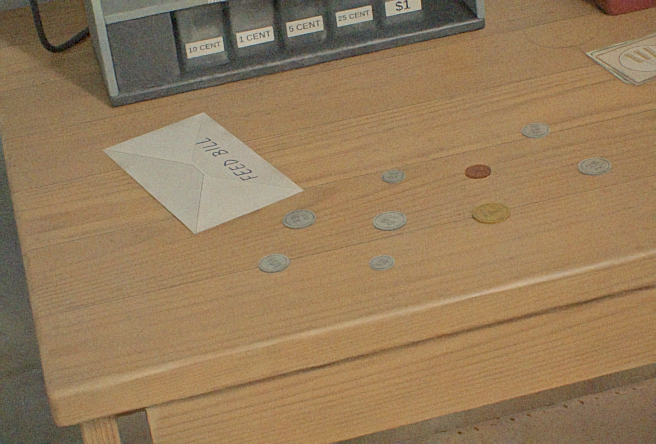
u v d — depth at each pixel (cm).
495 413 202.0
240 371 110.4
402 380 117.2
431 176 125.8
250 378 110.9
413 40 144.9
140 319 113.9
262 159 130.7
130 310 115.0
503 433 202.2
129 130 137.6
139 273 118.9
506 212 119.9
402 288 113.5
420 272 114.9
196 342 110.8
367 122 134.1
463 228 119.1
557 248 115.6
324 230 121.0
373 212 122.3
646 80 134.5
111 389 108.6
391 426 119.0
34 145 137.2
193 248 120.9
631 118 129.9
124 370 109.1
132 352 110.7
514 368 119.2
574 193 121.4
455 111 134.1
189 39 141.3
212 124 136.6
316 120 135.4
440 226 119.7
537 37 143.7
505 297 112.8
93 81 146.2
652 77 134.7
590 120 130.3
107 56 138.7
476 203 121.8
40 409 185.8
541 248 115.8
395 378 117.0
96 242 123.1
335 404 116.8
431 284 113.5
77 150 135.6
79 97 143.8
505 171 125.2
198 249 120.7
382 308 111.8
